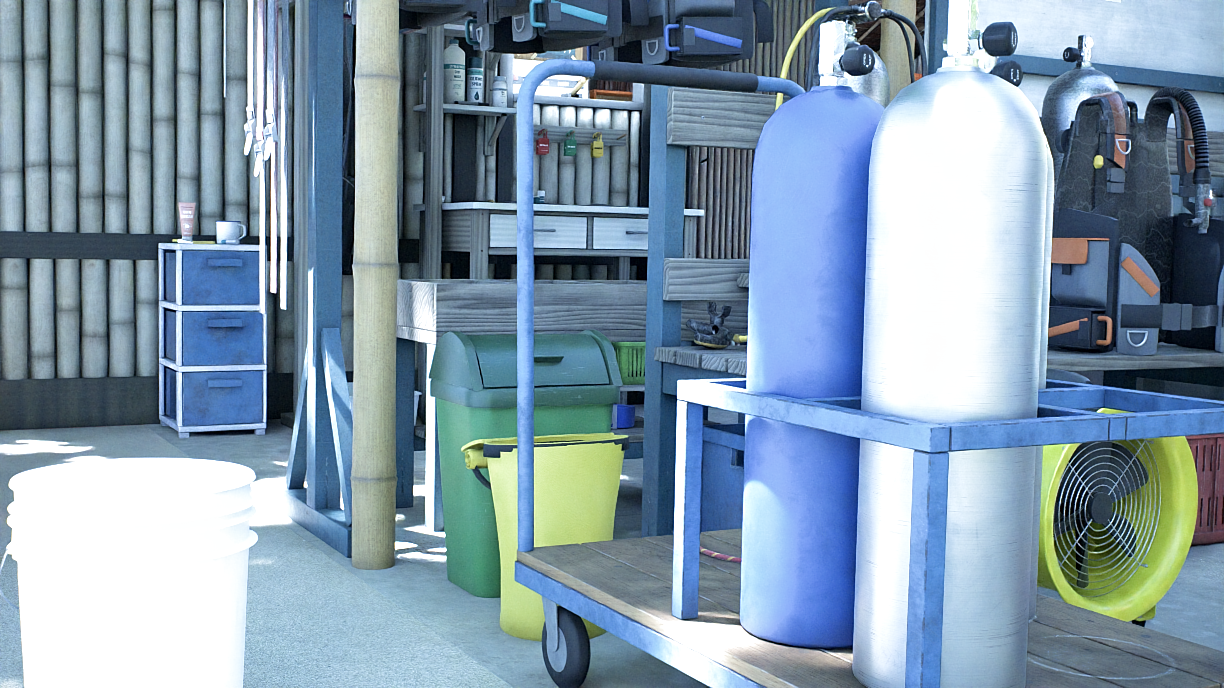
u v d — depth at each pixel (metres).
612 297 3.387
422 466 4.145
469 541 2.638
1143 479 2.434
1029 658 1.619
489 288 3.236
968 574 1.426
